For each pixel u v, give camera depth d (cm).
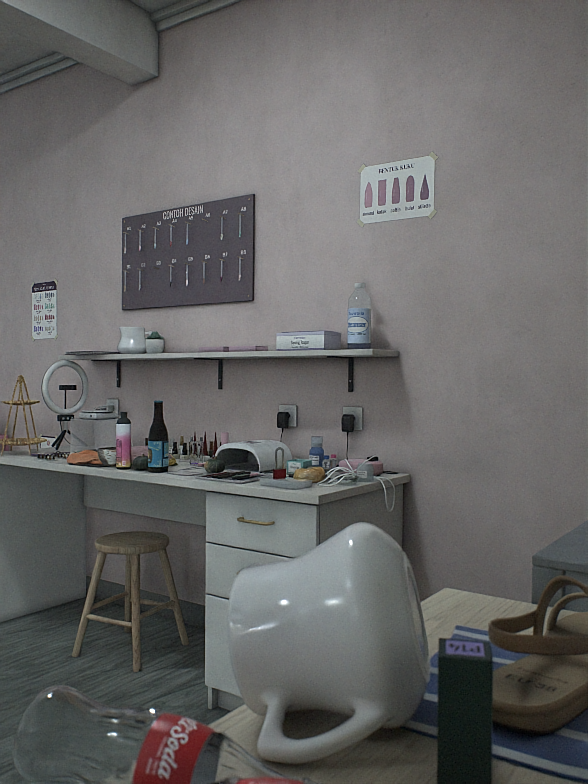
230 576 227.7
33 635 301.6
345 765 44.8
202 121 311.3
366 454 264.9
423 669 47.0
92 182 353.9
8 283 395.4
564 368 223.7
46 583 336.2
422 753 46.3
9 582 320.4
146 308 331.3
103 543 277.2
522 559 231.6
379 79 260.9
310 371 279.2
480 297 239.3
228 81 302.6
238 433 300.5
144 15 319.0
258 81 293.3
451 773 41.4
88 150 355.5
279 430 288.0
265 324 291.9
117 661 274.6
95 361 353.3
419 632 50.1
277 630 47.3
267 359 291.4
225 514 228.8
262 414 293.0
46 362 376.1
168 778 37.3
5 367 397.5
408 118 254.2
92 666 269.7
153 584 330.5
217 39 306.0
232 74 301.3
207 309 310.2
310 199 278.7
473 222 240.5
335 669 45.1
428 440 250.5
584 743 47.6
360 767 44.6
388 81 258.8
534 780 43.3
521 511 231.7
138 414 335.7
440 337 247.6
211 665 232.6
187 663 273.3
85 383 342.9
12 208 392.9
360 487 225.1
